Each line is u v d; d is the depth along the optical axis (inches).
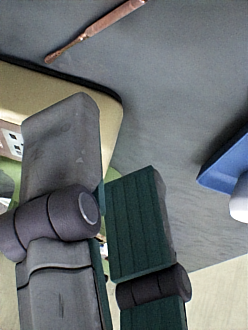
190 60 8.78
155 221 6.54
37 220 4.38
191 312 78.22
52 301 4.04
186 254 31.37
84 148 5.12
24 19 9.07
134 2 7.31
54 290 4.09
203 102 10.23
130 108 11.68
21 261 4.65
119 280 6.42
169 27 7.97
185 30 7.92
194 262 33.94
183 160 14.11
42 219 4.36
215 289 79.76
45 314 3.99
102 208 4.91
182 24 7.78
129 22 8.18
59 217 4.29
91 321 3.98
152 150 14.08
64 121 5.44
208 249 27.18
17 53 10.57
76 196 4.38
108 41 8.99
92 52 9.58
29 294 4.36
